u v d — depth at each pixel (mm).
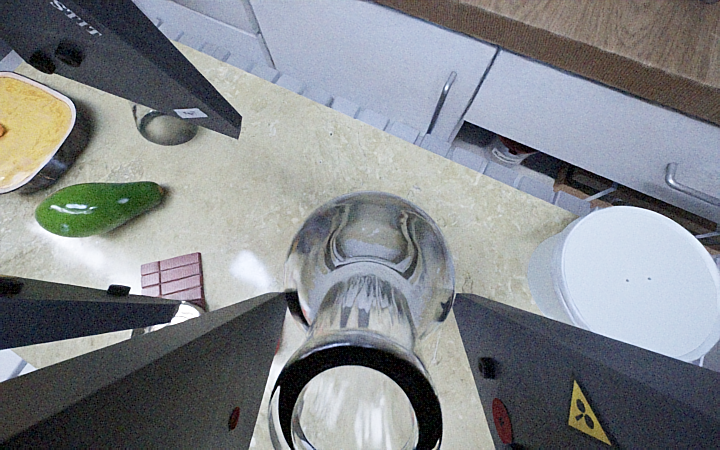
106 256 370
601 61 334
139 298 92
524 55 378
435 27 402
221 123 111
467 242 363
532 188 384
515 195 380
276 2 503
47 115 398
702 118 343
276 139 415
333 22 481
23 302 63
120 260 368
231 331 70
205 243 372
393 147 406
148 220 383
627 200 657
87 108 440
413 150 403
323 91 440
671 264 275
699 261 275
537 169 779
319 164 401
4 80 420
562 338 56
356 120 421
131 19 78
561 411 52
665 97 335
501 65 405
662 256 277
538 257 334
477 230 367
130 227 381
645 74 324
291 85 445
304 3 475
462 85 468
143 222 383
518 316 74
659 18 332
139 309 85
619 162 454
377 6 416
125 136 423
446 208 377
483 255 358
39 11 72
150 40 83
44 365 334
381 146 407
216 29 664
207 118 110
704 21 329
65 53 85
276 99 435
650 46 321
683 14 333
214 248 369
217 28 658
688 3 338
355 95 631
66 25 75
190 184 397
